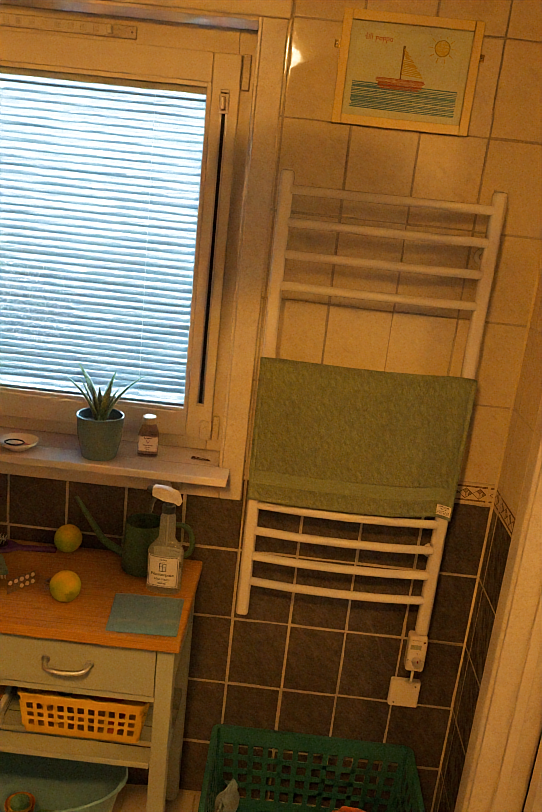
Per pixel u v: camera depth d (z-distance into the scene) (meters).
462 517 1.956
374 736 2.151
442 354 1.843
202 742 2.184
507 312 1.808
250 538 1.908
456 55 1.652
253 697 2.134
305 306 1.827
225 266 1.913
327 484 1.829
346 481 1.824
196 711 2.156
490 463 1.913
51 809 2.122
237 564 2.024
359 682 2.105
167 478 1.862
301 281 1.811
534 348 1.756
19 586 1.796
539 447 1.615
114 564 1.956
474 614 2.003
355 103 1.688
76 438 2.025
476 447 1.903
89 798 2.142
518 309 1.805
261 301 1.828
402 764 2.144
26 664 1.723
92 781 2.132
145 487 1.963
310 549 2.001
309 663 2.096
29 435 1.954
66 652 1.710
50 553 1.976
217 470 1.909
